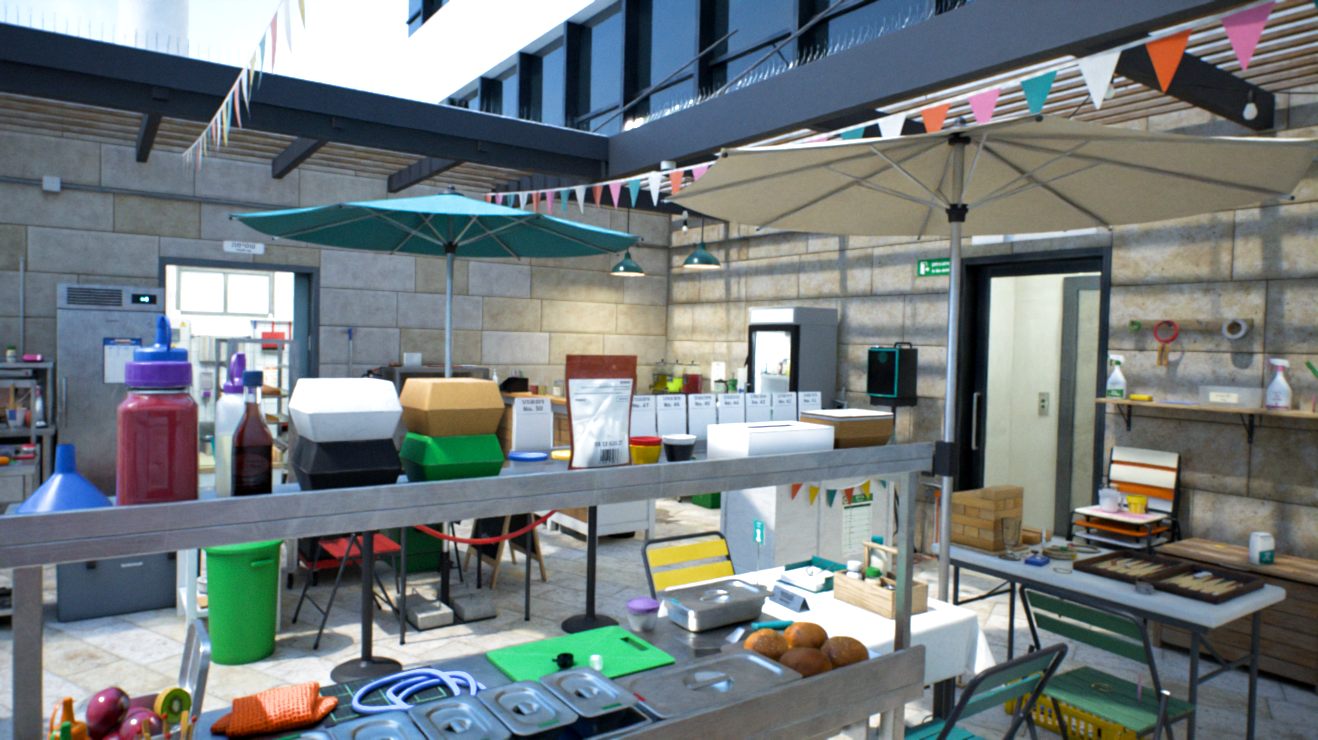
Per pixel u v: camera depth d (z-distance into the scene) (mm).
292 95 4883
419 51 16065
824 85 4323
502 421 7615
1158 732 2457
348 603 4836
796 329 6703
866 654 1715
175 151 6421
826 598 2741
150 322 5814
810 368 6811
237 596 3873
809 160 2914
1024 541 3581
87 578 4445
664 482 1300
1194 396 4778
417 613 4446
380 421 1130
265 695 1453
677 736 1334
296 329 7171
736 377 8167
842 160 3103
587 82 11069
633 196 5771
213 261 6595
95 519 875
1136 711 2601
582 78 11182
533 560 5870
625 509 6425
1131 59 3566
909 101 6444
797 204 3653
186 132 5906
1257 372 4521
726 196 3319
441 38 15057
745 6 8398
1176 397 4858
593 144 6059
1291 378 4393
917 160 3260
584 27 11139
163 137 6062
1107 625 2554
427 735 1205
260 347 9544
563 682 1417
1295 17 3439
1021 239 5664
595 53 10895
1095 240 5251
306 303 7209
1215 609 2725
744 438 1486
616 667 1688
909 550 1691
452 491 1100
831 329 6934
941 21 3729
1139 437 5028
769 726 1450
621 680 1493
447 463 1183
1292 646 3933
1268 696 3829
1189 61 3874
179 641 4187
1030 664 2158
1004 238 5770
